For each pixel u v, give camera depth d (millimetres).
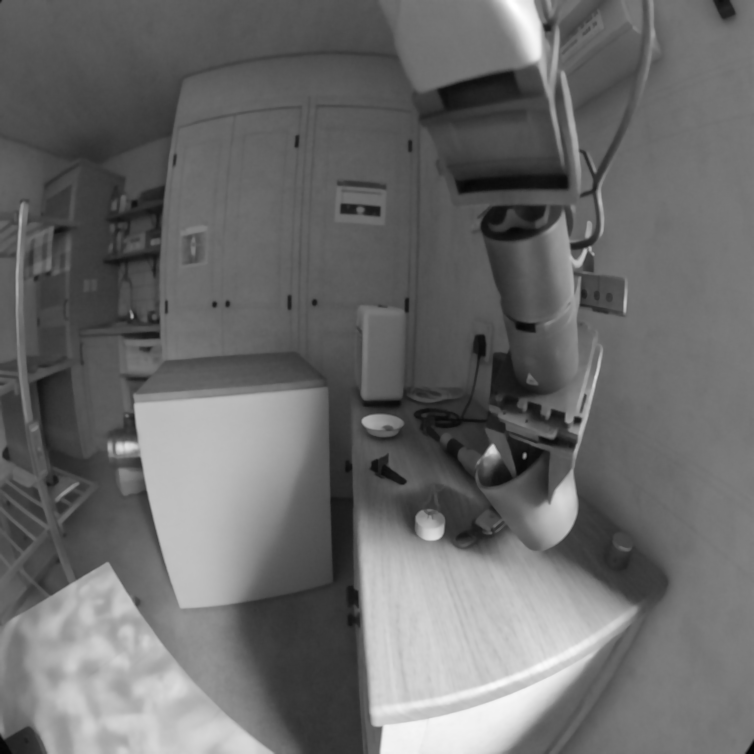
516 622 246
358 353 911
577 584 271
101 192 1755
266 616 1080
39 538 431
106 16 567
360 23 1276
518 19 73
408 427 736
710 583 148
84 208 1562
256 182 1630
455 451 572
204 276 1678
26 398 435
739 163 107
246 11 1045
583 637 205
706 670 101
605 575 270
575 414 186
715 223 169
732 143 108
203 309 1707
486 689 187
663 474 268
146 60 1080
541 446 209
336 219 1719
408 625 257
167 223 1588
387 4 88
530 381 211
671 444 259
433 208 1437
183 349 1726
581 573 285
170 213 1581
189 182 1568
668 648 181
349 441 1925
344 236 1739
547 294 165
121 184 2039
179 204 1581
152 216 2199
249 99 1528
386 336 828
